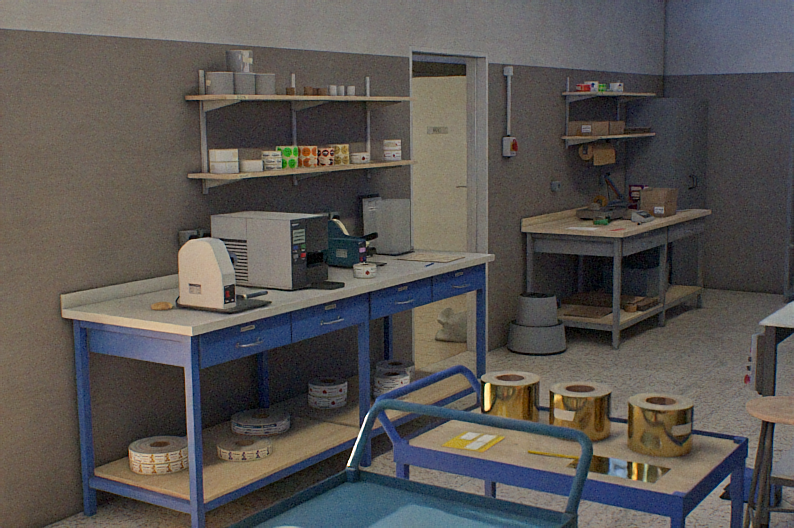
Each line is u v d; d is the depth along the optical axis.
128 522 4.480
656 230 8.117
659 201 8.485
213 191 5.150
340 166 5.541
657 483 2.410
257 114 5.377
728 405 6.159
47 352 4.393
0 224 4.162
